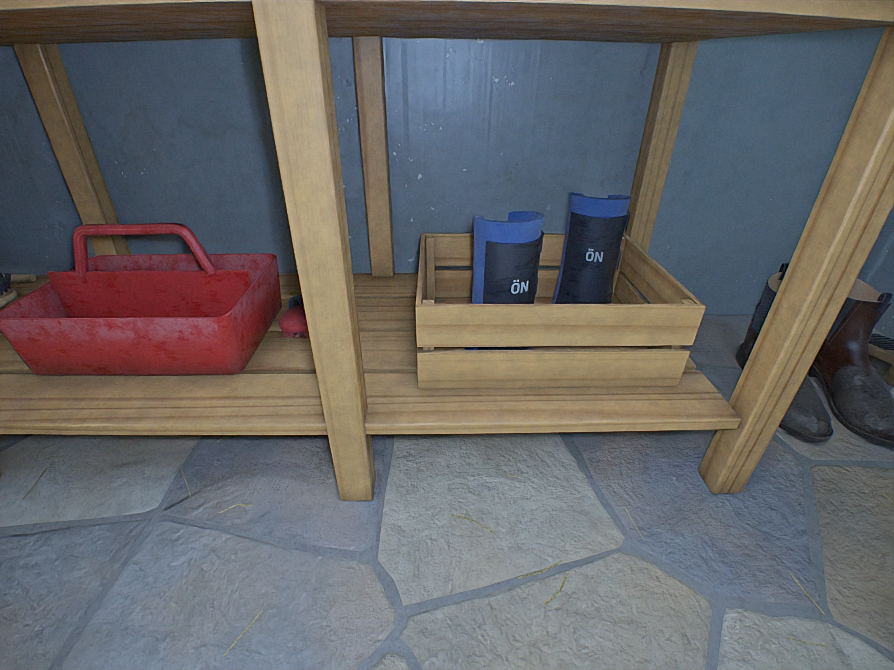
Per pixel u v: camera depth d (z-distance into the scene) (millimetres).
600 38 735
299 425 593
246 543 603
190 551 590
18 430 588
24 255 1051
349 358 524
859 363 835
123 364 662
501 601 541
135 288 722
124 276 710
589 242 717
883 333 1105
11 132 906
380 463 731
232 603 534
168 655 482
